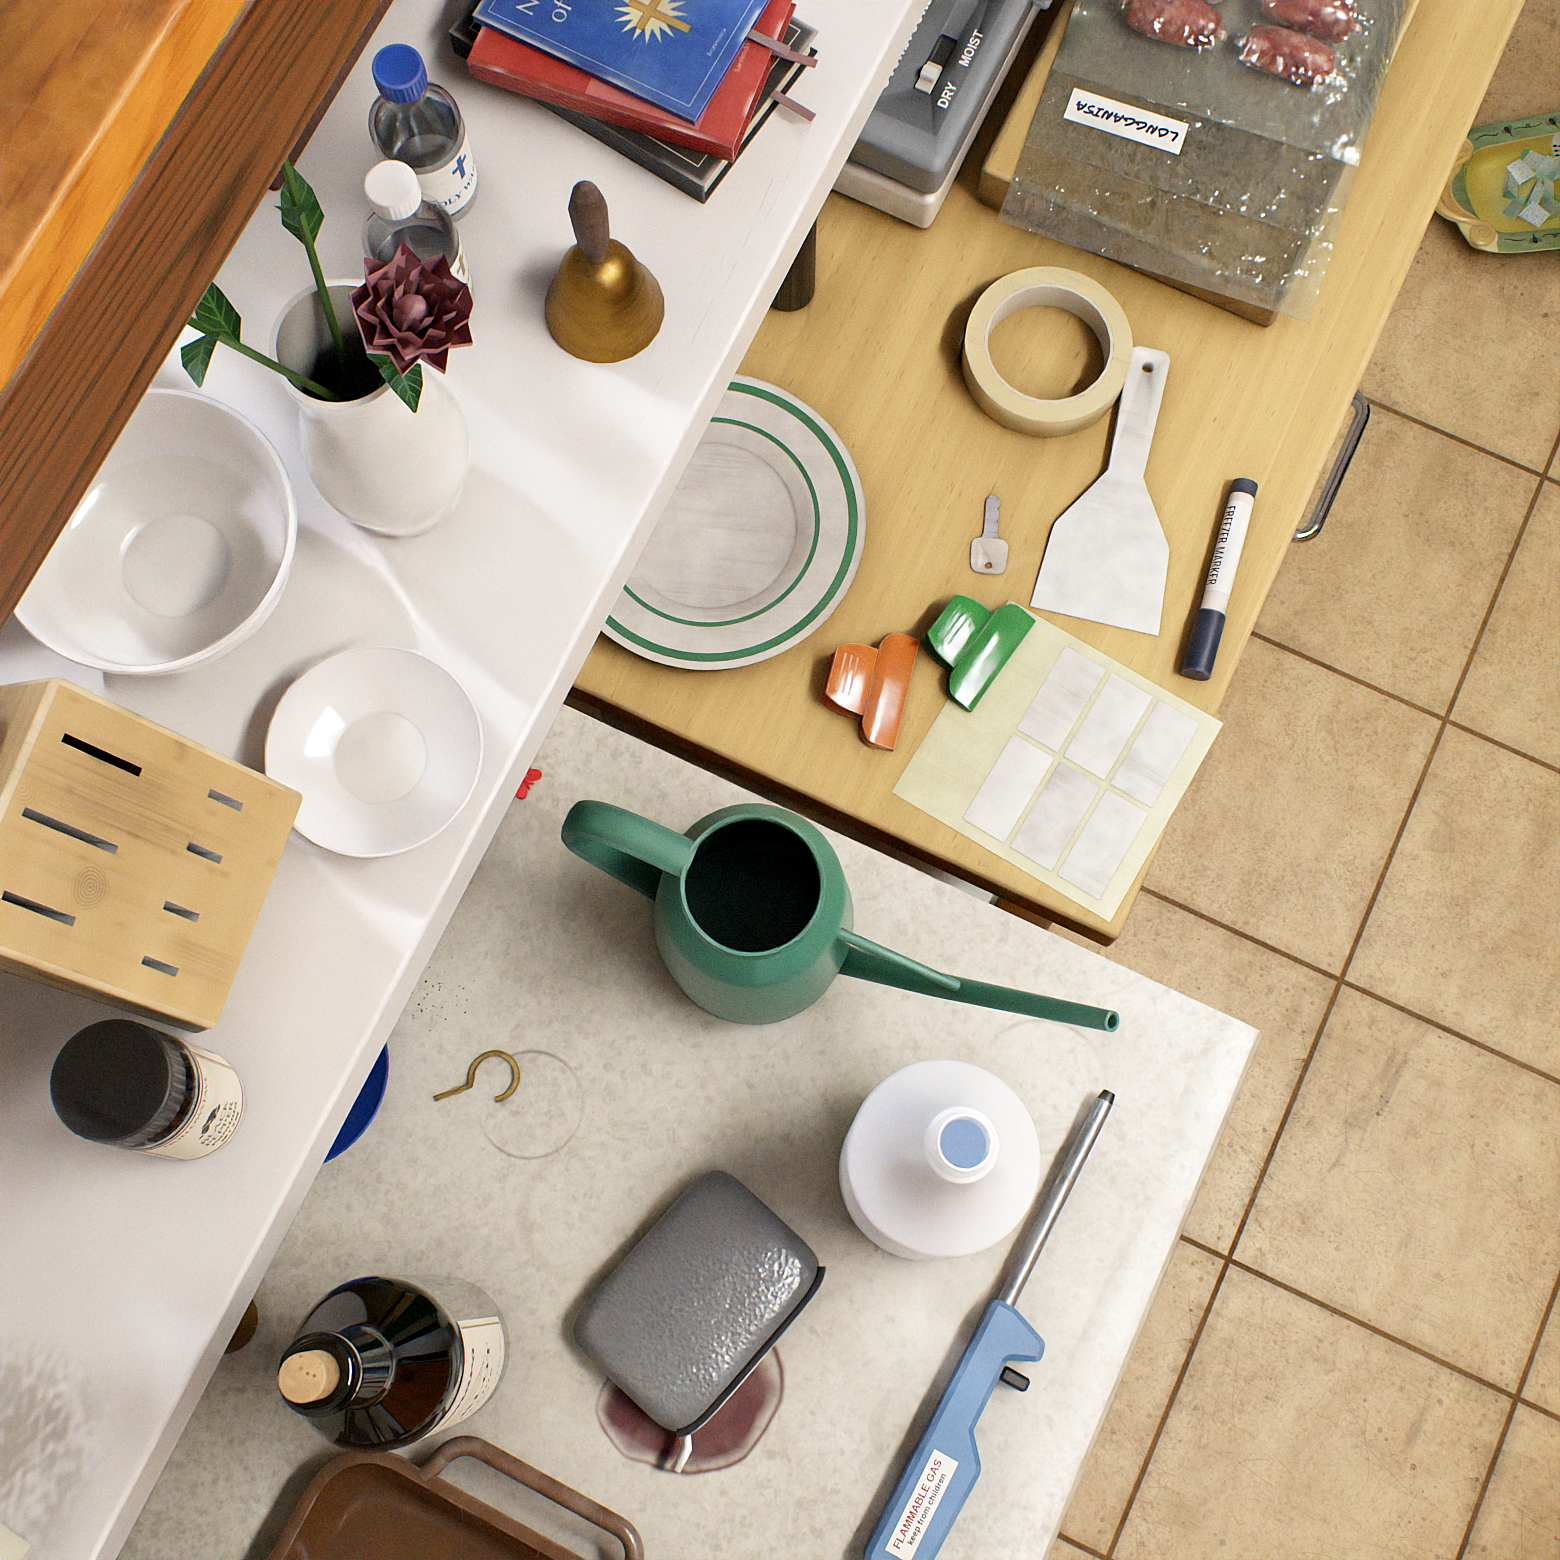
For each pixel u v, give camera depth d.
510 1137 1.090
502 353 0.981
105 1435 0.853
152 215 0.368
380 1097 1.074
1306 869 2.072
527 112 1.015
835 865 1.006
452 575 0.952
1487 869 2.075
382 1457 1.023
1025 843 1.170
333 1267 1.071
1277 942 2.052
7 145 0.339
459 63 1.021
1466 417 2.202
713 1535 1.042
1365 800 2.091
